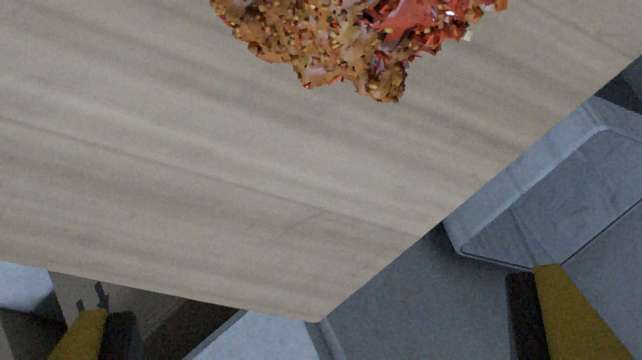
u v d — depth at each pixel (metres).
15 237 0.363
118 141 0.349
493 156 0.420
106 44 0.320
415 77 0.375
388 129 0.389
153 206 0.376
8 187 0.347
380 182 0.408
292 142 0.377
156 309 1.678
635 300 1.784
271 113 0.363
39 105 0.328
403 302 1.586
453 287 1.698
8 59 0.312
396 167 0.405
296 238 0.415
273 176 0.386
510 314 0.101
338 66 0.210
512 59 0.385
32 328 1.906
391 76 0.212
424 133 0.397
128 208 0.372
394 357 1.496
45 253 0.374
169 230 0.387
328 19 0.202
